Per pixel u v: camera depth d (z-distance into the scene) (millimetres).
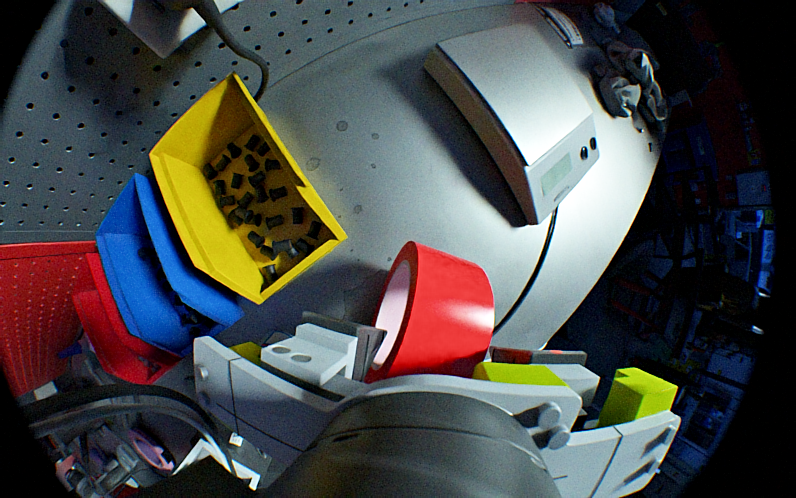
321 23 153
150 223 124
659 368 1016
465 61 168
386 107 208
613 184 234
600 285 659
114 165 112
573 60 228
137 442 162
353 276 209
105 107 69
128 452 169
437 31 210
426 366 101
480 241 217
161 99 111
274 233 199
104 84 56
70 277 116
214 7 56
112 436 169
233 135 185
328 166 205
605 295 664
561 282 227
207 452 125
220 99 137
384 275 211
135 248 165
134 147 121
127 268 144
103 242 123
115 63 53
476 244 216
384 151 208
